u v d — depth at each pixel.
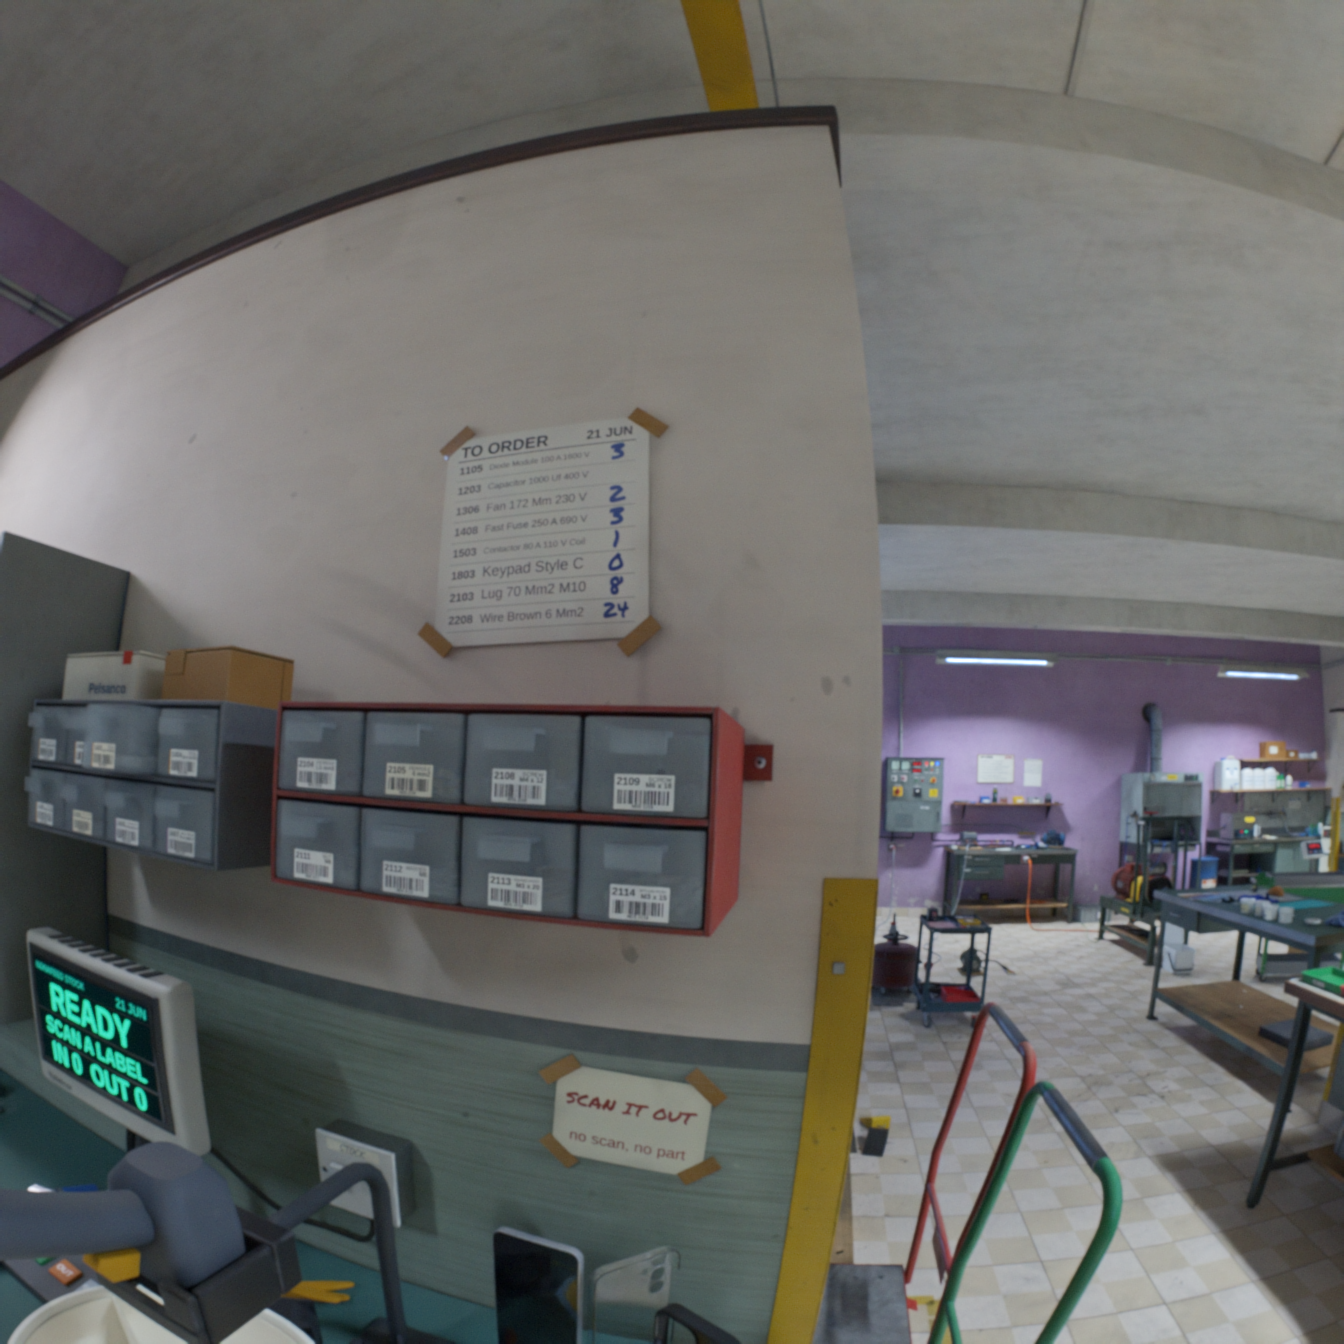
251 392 0.737
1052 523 4.073
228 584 0.707
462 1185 0.579
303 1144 0.623
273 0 1.068
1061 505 4.065
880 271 2.353
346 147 1.732
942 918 4.223
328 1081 0.622
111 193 1.660
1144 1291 1.163
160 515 0.754
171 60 1.171
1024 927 6.595
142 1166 0.265
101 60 1.062
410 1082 0.600
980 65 1.271
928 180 1.533
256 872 0.661
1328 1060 1.850
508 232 0.673
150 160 1.565
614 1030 0.562
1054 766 7.313
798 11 1.217
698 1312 0.513
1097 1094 2.532
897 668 7.863
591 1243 0.545
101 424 0.822
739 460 0.585
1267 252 1.558
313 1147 0.620
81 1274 0.395
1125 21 0.924
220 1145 0.651
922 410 3.406
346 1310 0.498
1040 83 1.267
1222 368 2.365
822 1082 0.516
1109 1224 0.545
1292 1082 1.376
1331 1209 1.129
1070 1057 3.032
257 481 0.714
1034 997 4.170
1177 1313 1.021
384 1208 0.464
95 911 0.696
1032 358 2.740
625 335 0.623
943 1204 1.879
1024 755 7.414
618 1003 0.564
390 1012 0.611
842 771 0.541
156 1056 0.479
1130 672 7.165
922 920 4.136
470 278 0.676
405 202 0.719
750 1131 0.526
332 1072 0.621
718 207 0.616
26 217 1.544
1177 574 5.276
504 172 0.688
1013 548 5.302
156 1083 0.477
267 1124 0.636
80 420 0.843
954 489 4.251
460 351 0.665
